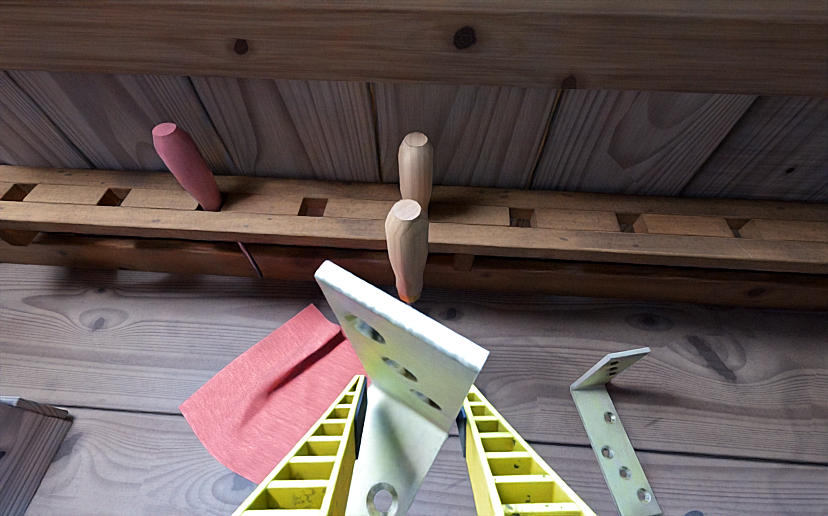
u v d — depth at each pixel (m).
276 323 0.479
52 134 0.355
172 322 0.480
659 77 0.255
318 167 0.367
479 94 0.290
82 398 0.426
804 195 0.351
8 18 0.254
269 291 0.506
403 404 0.163
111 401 0.424
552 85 0.265
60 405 0.423
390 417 0.162
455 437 0.400
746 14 0.190
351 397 0.140
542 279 0.466
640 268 0.453
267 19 0.243
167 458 0.390
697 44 0.236
